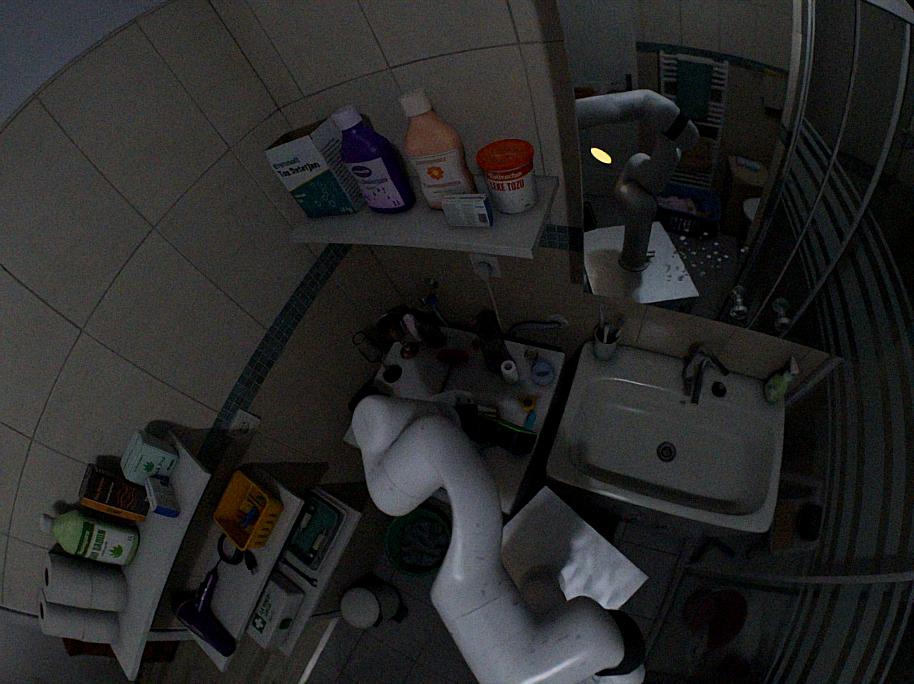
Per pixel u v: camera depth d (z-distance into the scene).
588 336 1.020
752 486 0.671
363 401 0.427
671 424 0.909
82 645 0.914
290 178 0.697
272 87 0.619
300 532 1.024
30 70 0.164
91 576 0.384
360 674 1.316
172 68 0.419
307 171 0.662
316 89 0.600
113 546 0.443
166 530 0.498
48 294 0.364
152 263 0.547
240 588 0.693
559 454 0.875
